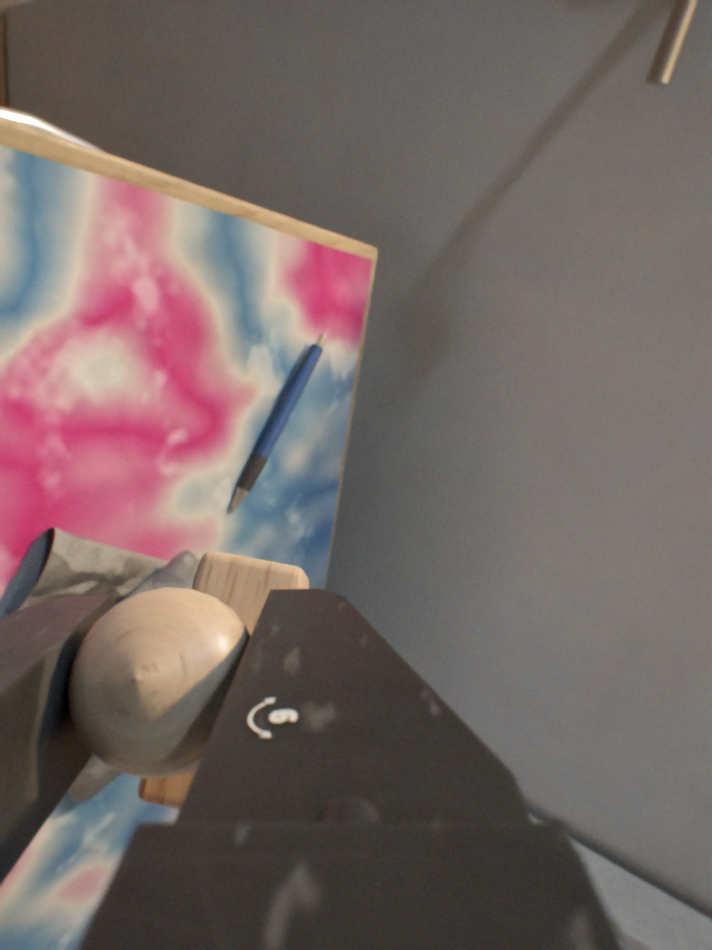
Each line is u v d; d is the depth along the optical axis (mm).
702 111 471
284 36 668
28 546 290
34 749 90
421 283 629
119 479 325
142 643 93
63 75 887
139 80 803
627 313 526
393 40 599
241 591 148
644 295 516
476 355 610
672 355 512
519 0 529
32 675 90
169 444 348
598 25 500
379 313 663
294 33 660
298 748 67
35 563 295
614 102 503
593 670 601
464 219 591
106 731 91
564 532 592
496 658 659
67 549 292
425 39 581
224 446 385
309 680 82
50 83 907
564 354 562
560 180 537
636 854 610
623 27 490
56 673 97
